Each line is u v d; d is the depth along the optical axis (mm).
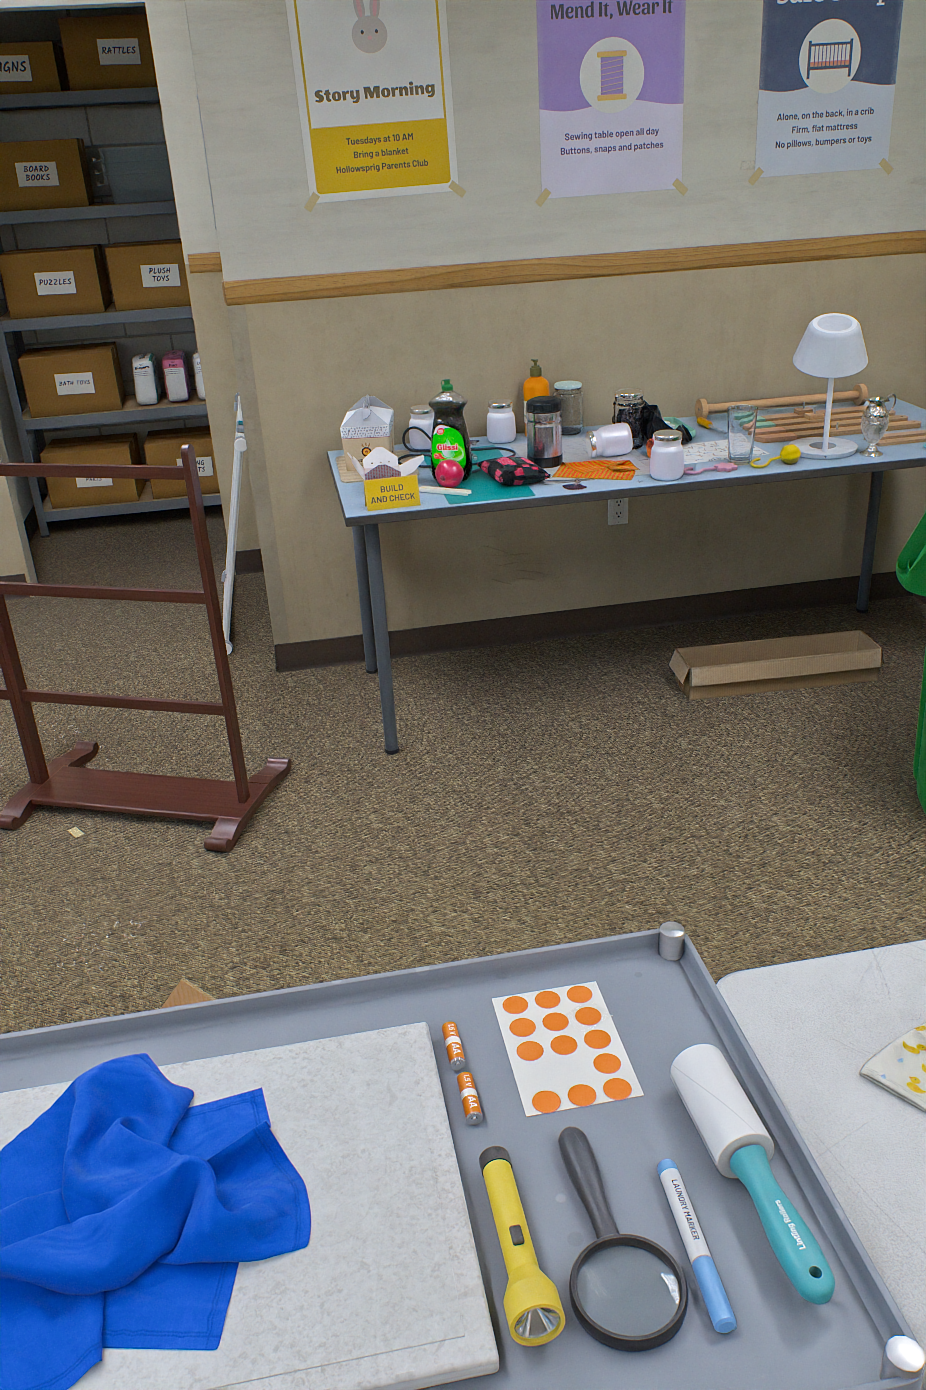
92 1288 796
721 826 2846
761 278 3527
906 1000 1220
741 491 3829
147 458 5242
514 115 3200
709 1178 898
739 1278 819
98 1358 760
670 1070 968
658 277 3469
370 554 2988
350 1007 1095
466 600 3820
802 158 3392
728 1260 833
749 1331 783
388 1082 978
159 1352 769
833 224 3495
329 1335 774
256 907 2642
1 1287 799
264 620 4225
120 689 3748
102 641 4123
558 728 3352
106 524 5413
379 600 3046
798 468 3061
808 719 3324
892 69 3329
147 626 4231
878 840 2757
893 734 3219
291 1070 996
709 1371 760
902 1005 1213
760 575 3982
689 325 3551
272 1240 833
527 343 3484
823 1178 867
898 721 3286
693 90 3256
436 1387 760
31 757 3081
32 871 2822
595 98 3218
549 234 3356
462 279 3360
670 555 3885
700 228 3428
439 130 3181
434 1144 917
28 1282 809
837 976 1259
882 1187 1010
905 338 3698
